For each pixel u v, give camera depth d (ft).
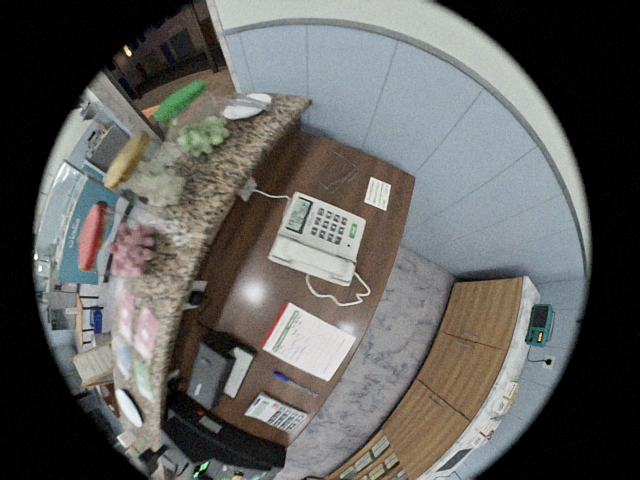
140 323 0.792
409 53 0.527
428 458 0.938
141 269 0.789
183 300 0.901
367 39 0.551
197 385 0.857
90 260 0.354
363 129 1.628
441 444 1.027
